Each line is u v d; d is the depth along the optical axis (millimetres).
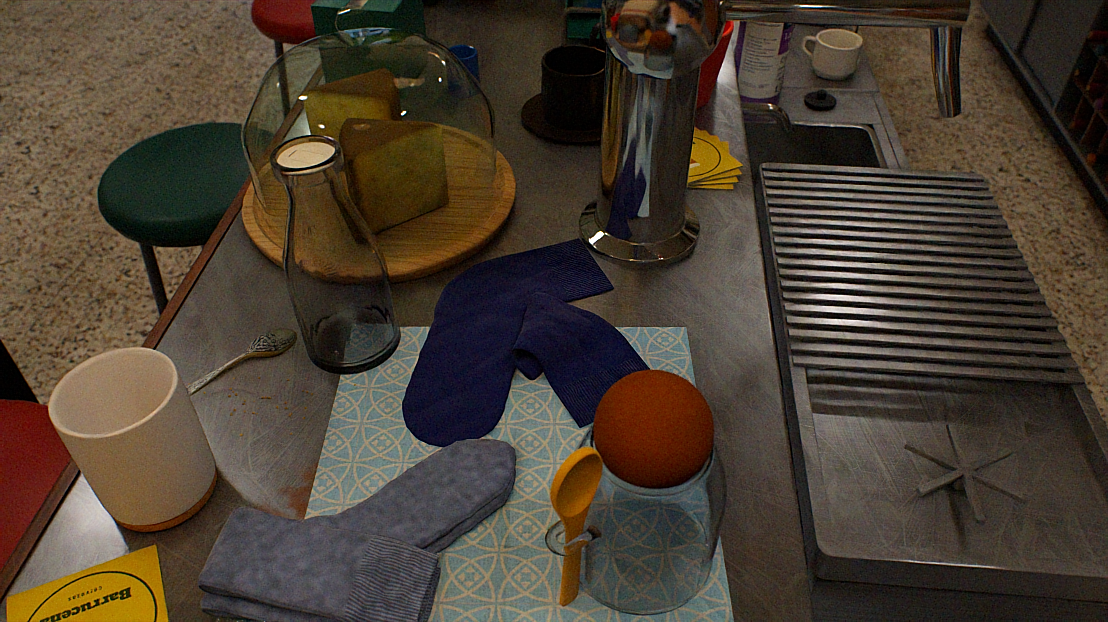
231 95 3261
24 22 3774
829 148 1389
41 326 2318
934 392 723
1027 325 746
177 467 567
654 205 776
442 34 1179
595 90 947
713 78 995
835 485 654
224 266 811
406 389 689
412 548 559
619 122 732
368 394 687
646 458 464
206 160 1524
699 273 797
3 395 1370
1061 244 2548
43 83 3348
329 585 533
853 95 1431
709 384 694
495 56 1129
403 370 707
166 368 576
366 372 705
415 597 540
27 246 2579
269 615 534
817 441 686
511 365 706
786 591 559
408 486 604
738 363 711
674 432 462
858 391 725
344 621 526
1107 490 638
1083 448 673
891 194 938
